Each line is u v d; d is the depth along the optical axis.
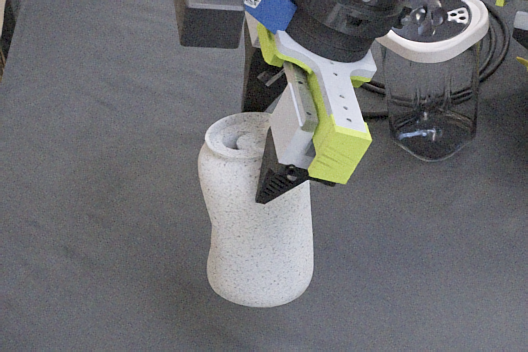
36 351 0.864
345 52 0.654
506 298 0.849
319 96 0.638
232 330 0.858
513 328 0.830
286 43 0.650
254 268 0.741
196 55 1.088
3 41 1.654
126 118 1.037
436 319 0.843
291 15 0.652
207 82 1.058
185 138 1.009
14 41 1.136
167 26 1.124
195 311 0.874
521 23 0.879
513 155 0.950
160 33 1.117
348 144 0.613
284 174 0.649
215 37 0.593
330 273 0.885
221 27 0.589
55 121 1.045
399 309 0.854
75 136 1.028
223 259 0.747
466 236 0.895
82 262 0.922
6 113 1.061
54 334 0.874
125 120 1.035
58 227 0.952
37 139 1.031
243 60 1.075
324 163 0.619
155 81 1.068
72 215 0.960
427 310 0.850
